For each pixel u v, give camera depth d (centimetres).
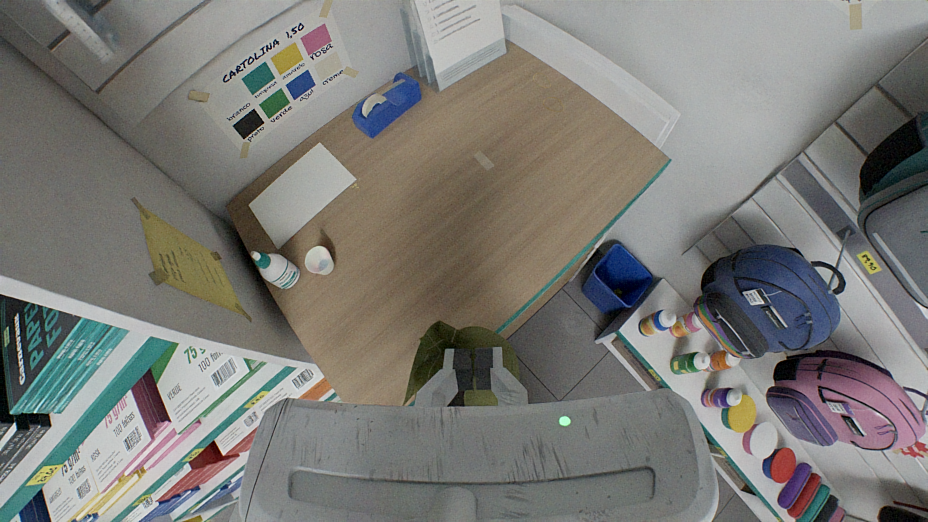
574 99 75.2
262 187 72.4
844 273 51.5
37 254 16.7
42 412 23.5
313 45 59.2
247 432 80.6
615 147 70.2
